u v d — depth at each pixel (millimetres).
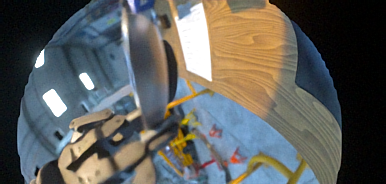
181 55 399
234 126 1529
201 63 293
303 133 82
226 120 1701
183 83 3000
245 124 1223
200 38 204
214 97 1712
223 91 281
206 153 4754
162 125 69
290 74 67
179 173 10329
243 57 139
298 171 342
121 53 4576
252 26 64
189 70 419
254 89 164
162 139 68
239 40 114
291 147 565
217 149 2916
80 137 63
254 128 1069
